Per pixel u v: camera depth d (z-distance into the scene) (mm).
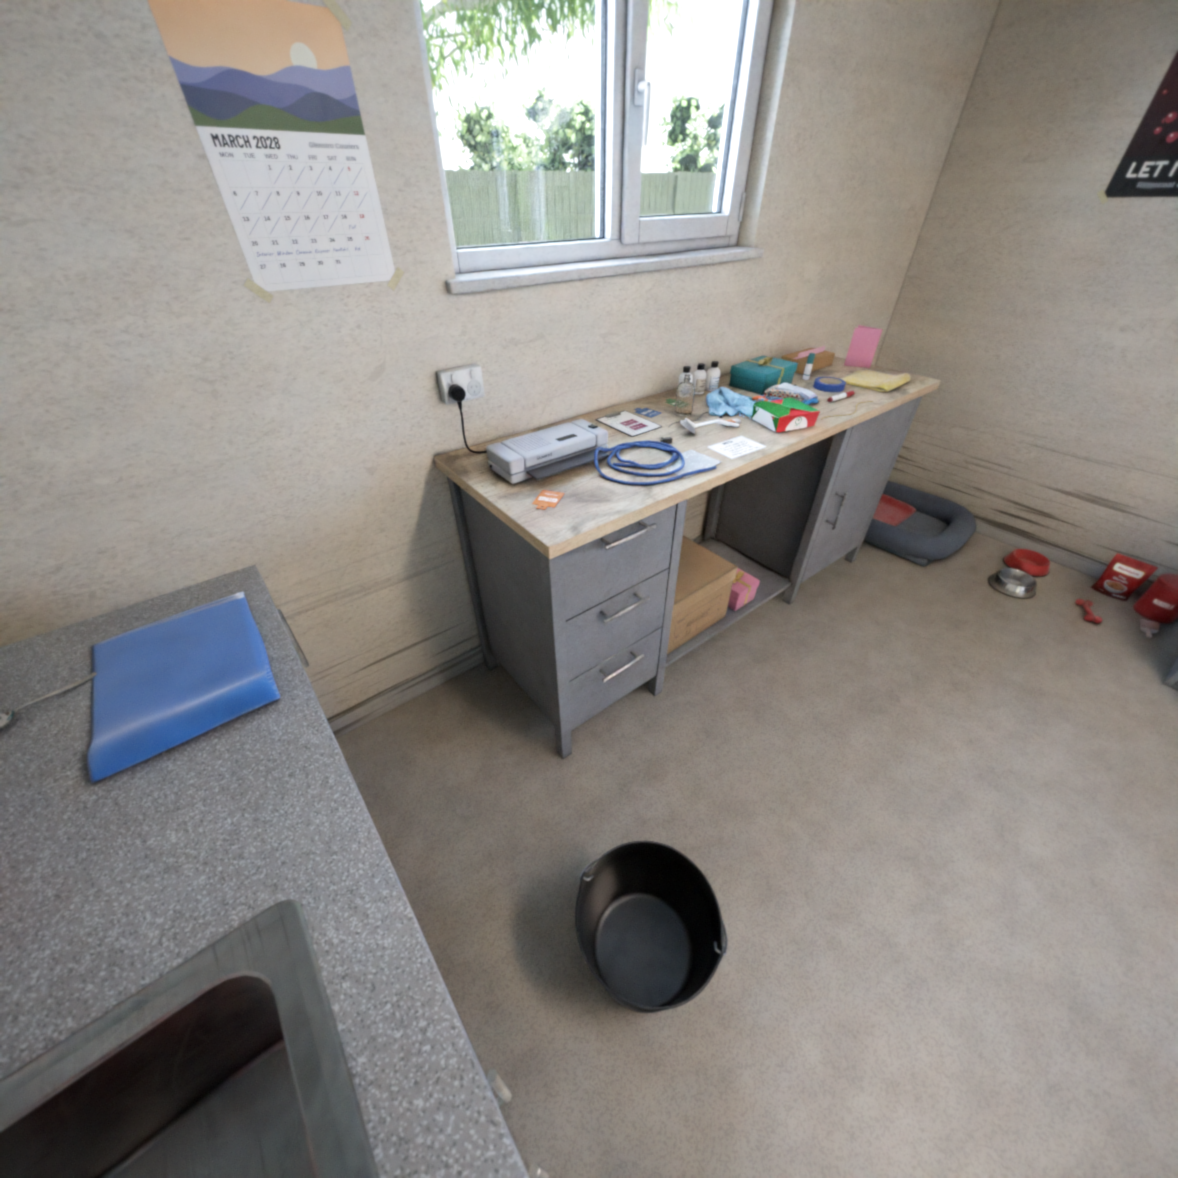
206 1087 552
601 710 1697
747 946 1286
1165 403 2091
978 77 2149
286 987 491
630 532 1314
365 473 1380
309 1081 441
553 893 1381
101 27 796
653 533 1380
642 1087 1090
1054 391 2335
